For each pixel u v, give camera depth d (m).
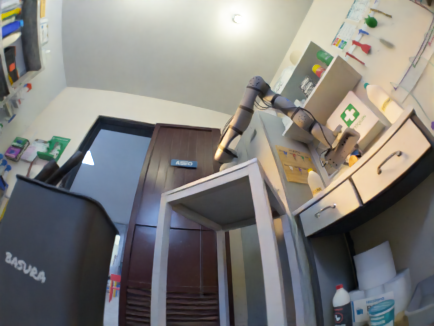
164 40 1.634
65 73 1.684
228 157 0.889
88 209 0.260
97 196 4.496
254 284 0.926
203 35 1.625
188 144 1.726
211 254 1.084
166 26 1.504
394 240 0.480
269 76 2.036
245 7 1.362
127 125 1.852
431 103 0.329
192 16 1.440
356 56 0.821
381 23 0.522
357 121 0.766
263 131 1.248
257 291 0.871
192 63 1.893
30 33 0.648
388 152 0.366
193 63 1.893
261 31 1.578
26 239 0.161
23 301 0.087
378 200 0.415
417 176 0.324
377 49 0.628
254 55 1.820
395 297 0.246
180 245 1.089
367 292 0.387
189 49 1.750
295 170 1.030
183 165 1.522
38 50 0.834
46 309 0.109
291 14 1.371
